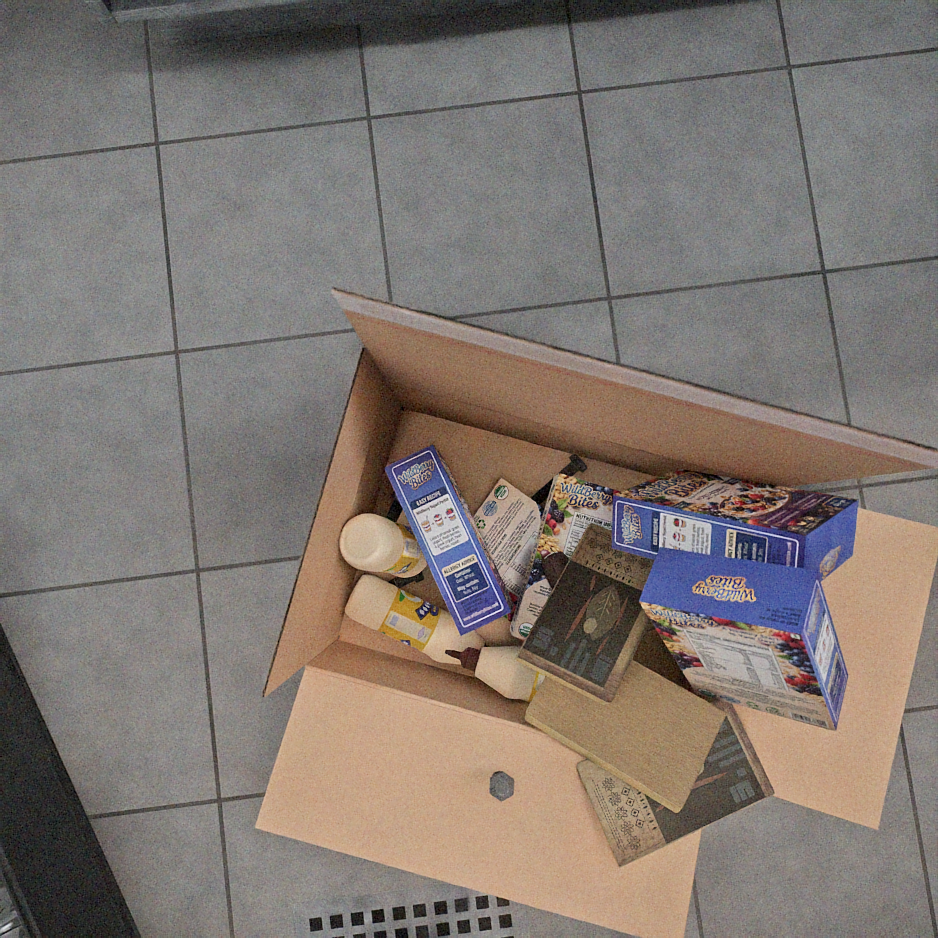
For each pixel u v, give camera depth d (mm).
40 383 1033
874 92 1068
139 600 1008
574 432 836
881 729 784
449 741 801
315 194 1055
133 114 1065
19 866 840
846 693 795
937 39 1075
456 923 973
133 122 1064
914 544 802
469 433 1021
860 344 1038
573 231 1051
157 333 1039
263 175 1058
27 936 823
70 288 1044
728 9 1079
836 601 808
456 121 1064
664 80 1070
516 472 1017
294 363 1035
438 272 1046
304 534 1016
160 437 1027
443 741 801
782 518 706
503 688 906
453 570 806
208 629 1005
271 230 1051
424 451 826
